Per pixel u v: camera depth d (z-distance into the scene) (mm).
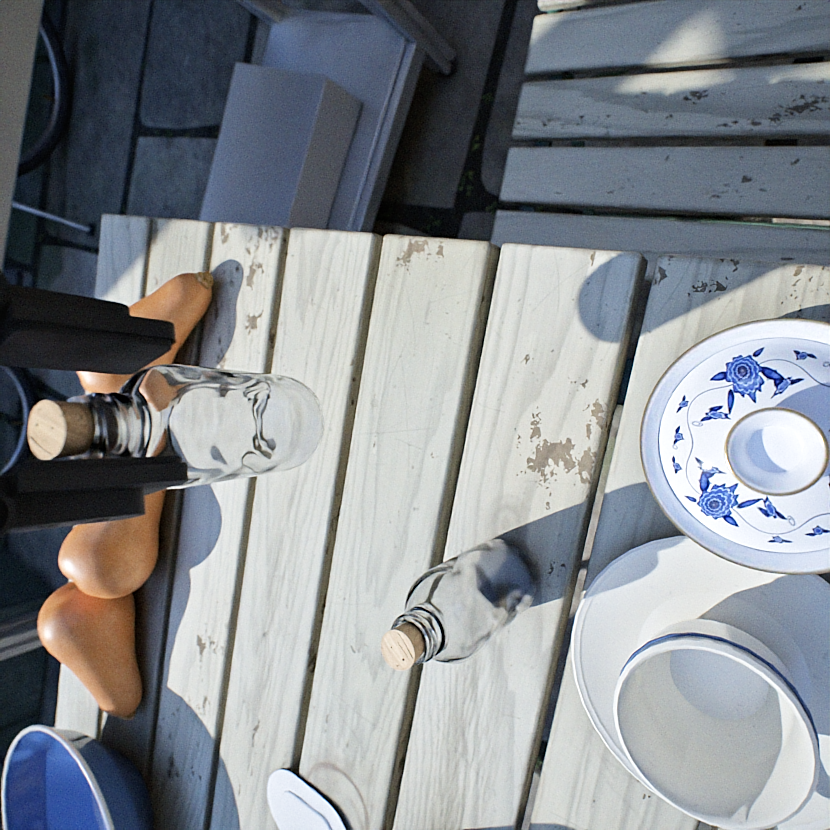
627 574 247
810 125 431
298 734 379
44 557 2036
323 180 1033
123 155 1705
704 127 469
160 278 442
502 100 1049
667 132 484
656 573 243
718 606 236
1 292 129
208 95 1490
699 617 240
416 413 319
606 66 510
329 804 358
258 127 1038
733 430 169
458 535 306
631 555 243
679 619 245
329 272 350
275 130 1015
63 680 541
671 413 198
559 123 534
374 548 337
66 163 1881
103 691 439
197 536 426
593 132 517
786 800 184
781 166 441
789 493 162
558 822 281
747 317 232
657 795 255
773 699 219
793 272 223
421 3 1137
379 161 1032
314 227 1062
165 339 156
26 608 1947
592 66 516
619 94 504
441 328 309
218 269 406
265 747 393
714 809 196
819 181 429
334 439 352
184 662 439
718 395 183
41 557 2048
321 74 1085
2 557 2145
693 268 242
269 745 390
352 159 1051
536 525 282
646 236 495
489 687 299
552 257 274
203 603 425
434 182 1132
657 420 202
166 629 458
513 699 292
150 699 465
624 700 210
